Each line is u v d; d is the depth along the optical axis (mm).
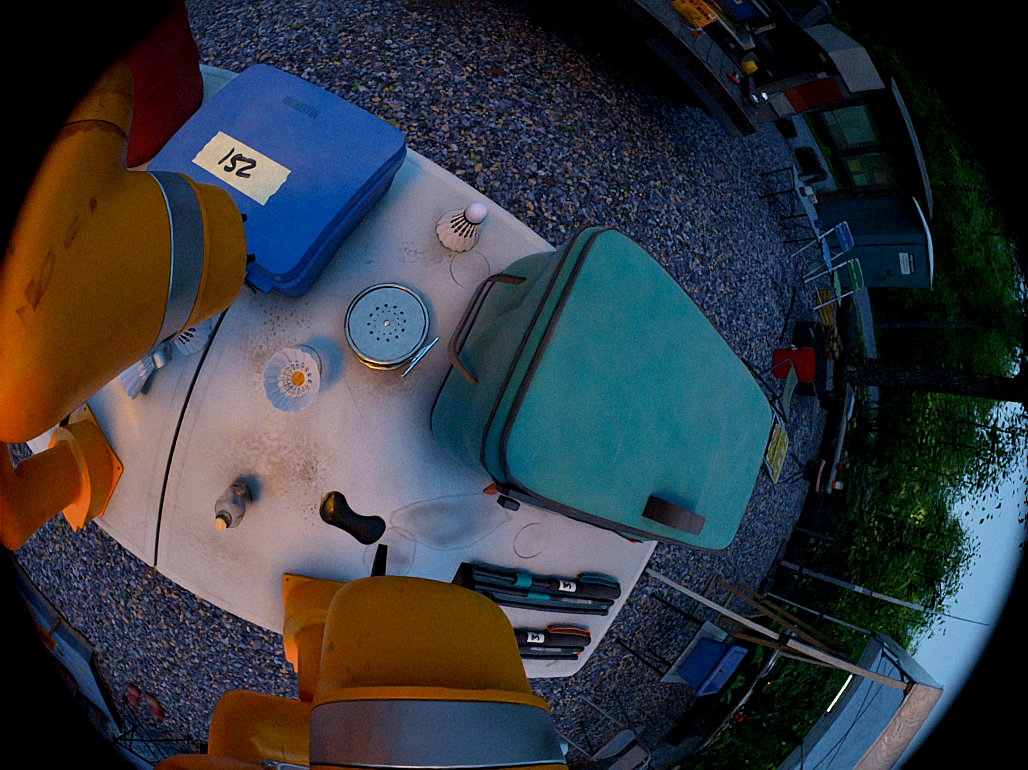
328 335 398
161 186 52
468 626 100
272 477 376
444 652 85
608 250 305
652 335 336
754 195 2280
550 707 1716
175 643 707
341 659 75
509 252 496
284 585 380
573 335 297
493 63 1131
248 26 470
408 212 422
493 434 288
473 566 504
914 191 1382
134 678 461
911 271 2187
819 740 1171
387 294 389
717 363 397
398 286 392
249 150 212
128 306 50
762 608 1855
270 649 951
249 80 178
